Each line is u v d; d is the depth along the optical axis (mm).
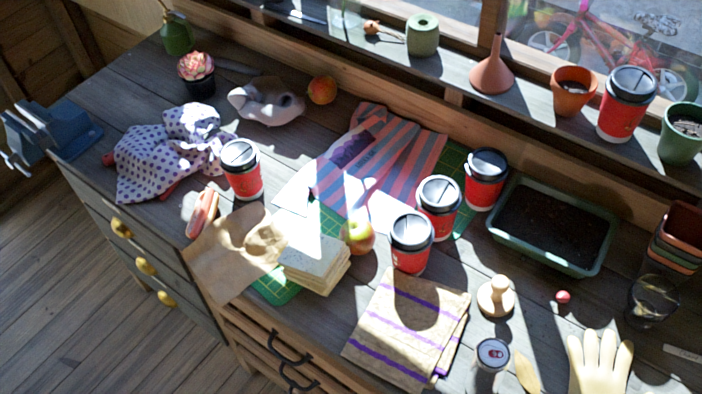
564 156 1151
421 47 1157
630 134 983
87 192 1540
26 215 2441
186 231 1166
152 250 1500
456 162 1273
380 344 1002
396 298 1057
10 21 2172
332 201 1229
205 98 1462
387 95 1363
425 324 1020
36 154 1318
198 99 1462
